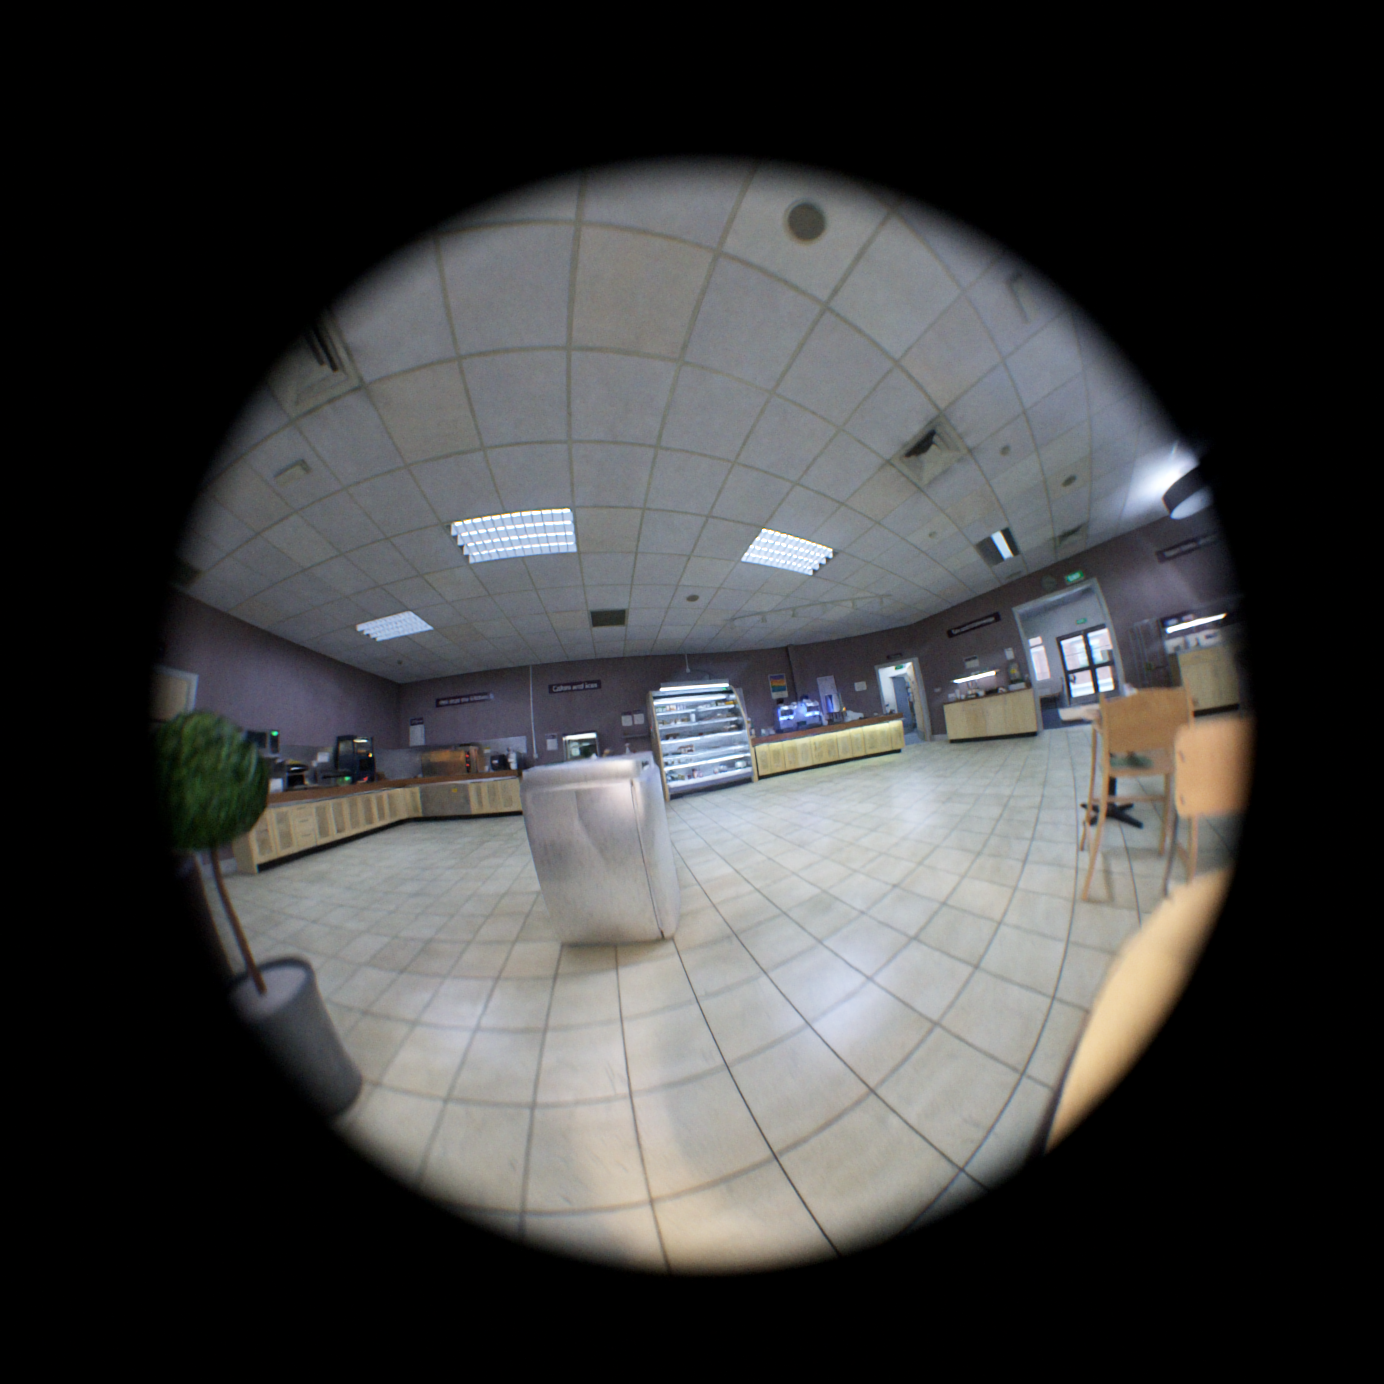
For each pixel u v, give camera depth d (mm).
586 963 856
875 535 2260
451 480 948
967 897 731
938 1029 279
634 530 2061
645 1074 355
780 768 5100
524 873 1776
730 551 2579
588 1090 276
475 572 1919
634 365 679
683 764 4689
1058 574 1816
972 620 3713
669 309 402
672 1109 247
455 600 2189
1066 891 374
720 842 2309
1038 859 639
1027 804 1123
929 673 4939
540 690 4816
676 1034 510
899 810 2037
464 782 3285
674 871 1370
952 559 2484
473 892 1343
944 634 4412
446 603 2158
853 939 812
